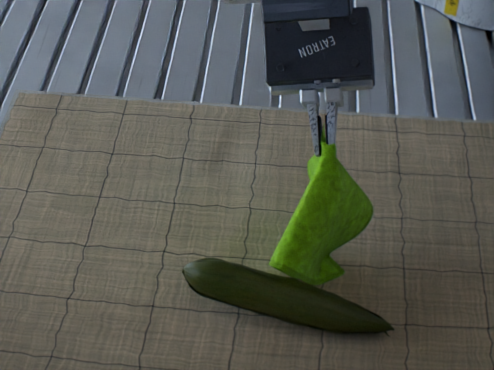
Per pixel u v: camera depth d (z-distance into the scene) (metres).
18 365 0.899
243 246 1.014
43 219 1.054
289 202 1.064
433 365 0.882
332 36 0.933
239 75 1.275
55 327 0.935
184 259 1.002
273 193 1.076
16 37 1.334
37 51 1.306
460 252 0.994
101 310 0.951
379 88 1.224
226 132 1.162
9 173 1.114
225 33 1.329
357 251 1.002
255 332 0.923
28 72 1.269
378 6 1.374
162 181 1.097
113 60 1.286
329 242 0.962
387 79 1.260
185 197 1.076
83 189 1.090
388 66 1.283
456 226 1.025
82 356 0.907
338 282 0.970
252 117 1.183
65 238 1.030
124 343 0.918
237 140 1.150
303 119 1.177
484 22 1.318
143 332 0.928
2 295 0.969
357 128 1.160
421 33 1.342
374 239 1.015
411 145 1.133
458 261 0.984
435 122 1.165
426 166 1.103
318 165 0.933
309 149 1.133
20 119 1.191
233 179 1.097
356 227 0.979
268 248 1.010
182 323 0.935
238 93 1.245
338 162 0.935
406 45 1.297
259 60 1.278
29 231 1.040
